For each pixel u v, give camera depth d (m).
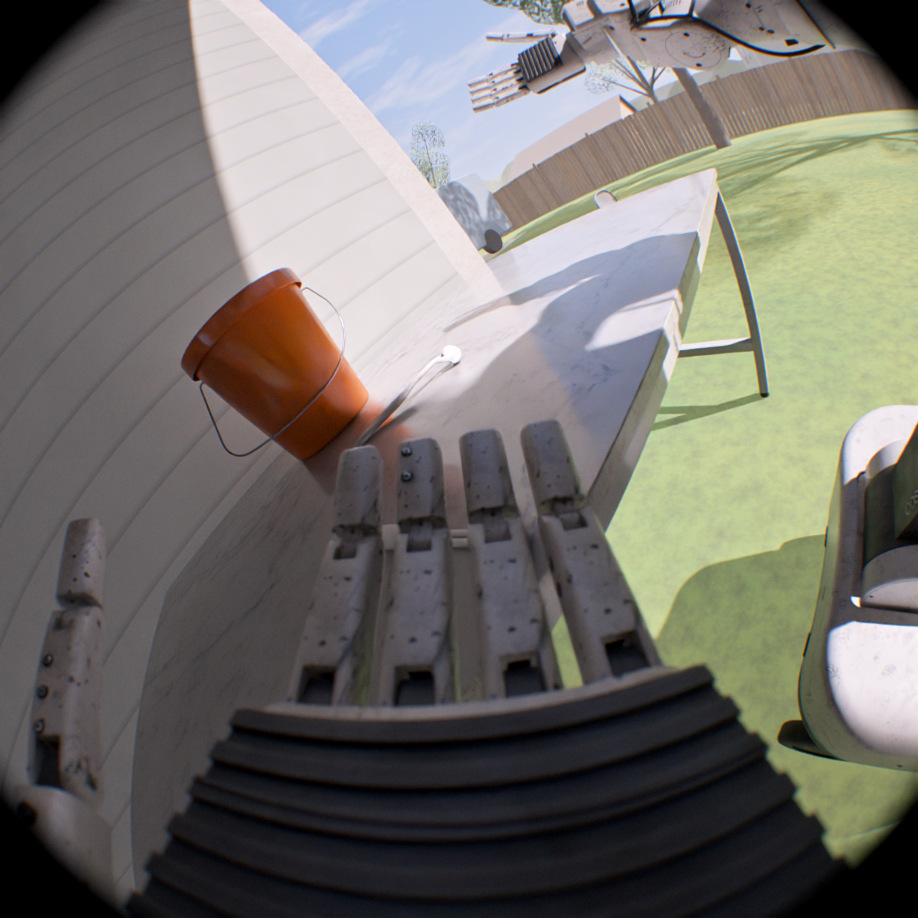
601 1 0.168
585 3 0.180
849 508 0.283
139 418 0.658
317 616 0.071
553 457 0.101
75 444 0.548
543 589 0.153
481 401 0.325
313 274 0.916
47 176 0.344
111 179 0.493
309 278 0.910
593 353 0.266
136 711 0.579
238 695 0.206
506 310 0.520
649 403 0.235
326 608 0.073
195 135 0.616
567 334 0.321
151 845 0.097
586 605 0.066
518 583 0.074
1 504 0.394
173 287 0.681
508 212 12.462
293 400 0.516
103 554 0.071
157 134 0.539
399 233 1.077
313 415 0.539
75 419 0.546
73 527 0.066
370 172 0.988
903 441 0.212
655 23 0.158
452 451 0.288
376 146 0.988
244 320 0.441
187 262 0.693
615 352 0.247
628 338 0.250
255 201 0.780
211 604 0.386
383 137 1.000
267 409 0.512
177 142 0.588
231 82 0.625
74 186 0.421
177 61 0.472
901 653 0.135
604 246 0.491
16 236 0.334
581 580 0.071
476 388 0.356
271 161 0.783
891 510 0.200
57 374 0.503
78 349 0.536
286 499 0.497
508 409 0.283
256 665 0.223
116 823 0.383
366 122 0.951
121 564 0.620
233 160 0.711
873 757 0.102
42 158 0.305
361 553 0.087
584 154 8.921
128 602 0.622
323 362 0.539
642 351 0.226
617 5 0.160
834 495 0.356
